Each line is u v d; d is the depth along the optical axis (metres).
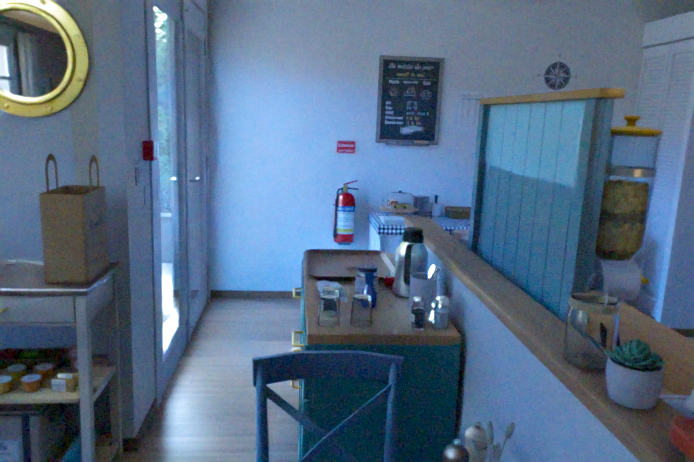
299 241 4.879
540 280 1.564
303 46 4.577
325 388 1.709
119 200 2.465
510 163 1.800
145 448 2.707
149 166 2.823
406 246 1.974
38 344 2.561
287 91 4.635
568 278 1.358
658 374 0.939
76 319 2.137
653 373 0.936
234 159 4.708
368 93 4.683
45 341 2.560
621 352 0.971
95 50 2.344
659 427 0.904
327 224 4.868
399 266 2.039
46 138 2.396
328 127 4.713
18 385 2.282
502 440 1.430
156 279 2.961
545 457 1.191
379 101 4.680
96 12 2.317
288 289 4.953
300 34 4.558
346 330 1.712
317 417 1.725
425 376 1.724
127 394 2.635
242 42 4.539
